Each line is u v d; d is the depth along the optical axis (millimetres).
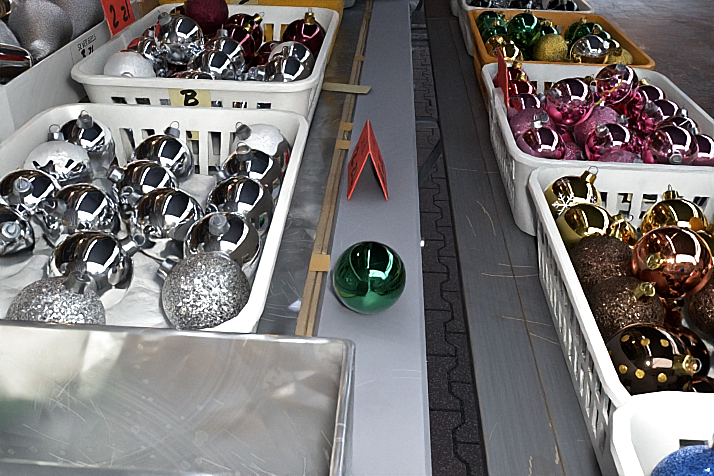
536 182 455
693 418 249
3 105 528
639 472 218
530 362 409
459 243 528
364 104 665
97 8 692
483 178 630
